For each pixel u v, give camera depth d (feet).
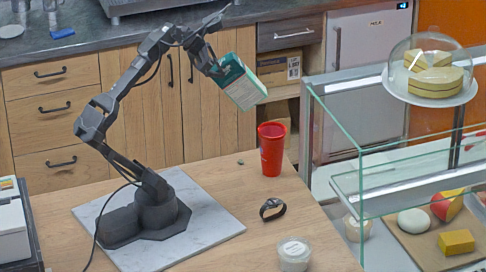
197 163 9.340
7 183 8.000
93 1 13.256
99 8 13.022
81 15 12.821
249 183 9.019
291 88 14.038
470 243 8.814
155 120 13.076
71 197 8.839
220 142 13.660
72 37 12.186
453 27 12.953
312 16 13.192
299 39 13.299
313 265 7.916
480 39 12.278
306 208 8.645
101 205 8.647
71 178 13.023
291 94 13.881
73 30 12.287
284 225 8.421
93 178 13.157
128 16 12.746
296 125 15.302
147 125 13.067
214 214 8.508
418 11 13.897
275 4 13.033
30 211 8.035
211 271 7.866
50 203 8.753
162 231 8.241
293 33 13.214
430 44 13.736
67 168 12.921
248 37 12.979
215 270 7.877
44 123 12.451
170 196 8.285
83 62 12.235
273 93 13.906
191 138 13.441
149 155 13.318
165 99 12.972
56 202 8.767
